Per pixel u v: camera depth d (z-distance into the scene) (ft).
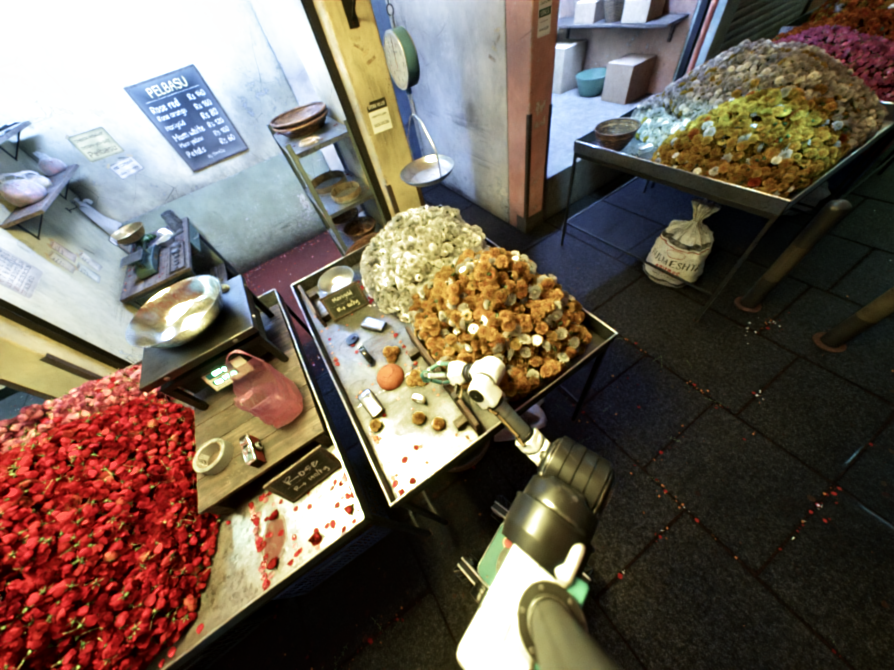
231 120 8.962
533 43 6.227
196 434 3.673
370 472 6.033
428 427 3.629
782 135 4.650
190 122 8.501
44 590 2.401
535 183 8.724
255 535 3.198
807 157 4.589
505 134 8.219
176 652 2.741
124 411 3.718
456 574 4.707
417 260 4.315
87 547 2.658
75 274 6.575
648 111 6.671
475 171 10.370
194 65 7.919
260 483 3.520
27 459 2.940
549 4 5.927
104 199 8.537
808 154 4.564
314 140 6.068
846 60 6.109
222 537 3.247
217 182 9.658
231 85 8.528
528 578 1.444
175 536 2.985
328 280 5.469
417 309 4.245
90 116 7.539
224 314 3.724
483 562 3.909
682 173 5.452
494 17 6.593
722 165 5.067
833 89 4.969
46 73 6.850
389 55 4.048
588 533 1.507
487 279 3.266
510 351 3.316
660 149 5.959
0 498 2.692
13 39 6.399
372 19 4.653
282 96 9.251
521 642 1.307
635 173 6.161
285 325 4.575
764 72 5.259
